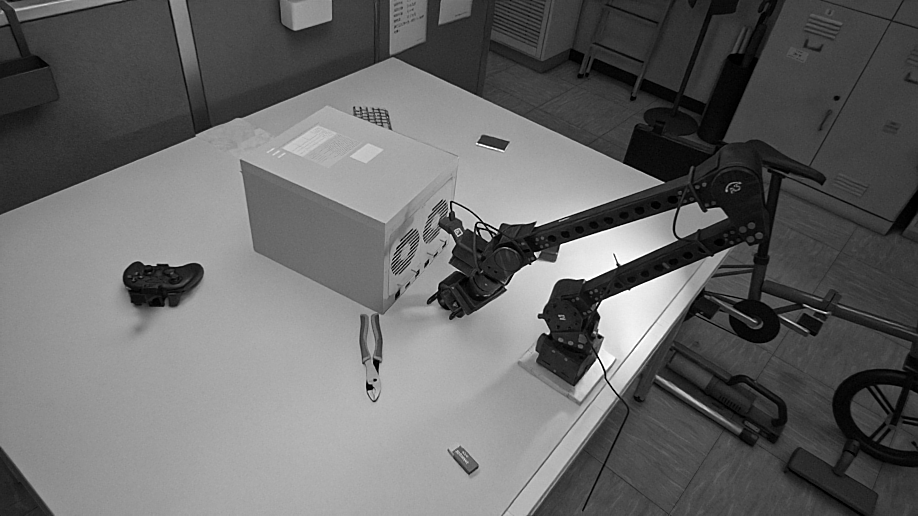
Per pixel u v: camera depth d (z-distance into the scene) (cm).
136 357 121.1
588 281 115.8
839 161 315.1
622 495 199.5
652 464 208.7
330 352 126.1
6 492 183.6
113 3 163.9
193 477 104.3
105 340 123.5
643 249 159.4
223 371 120.4
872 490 202.9
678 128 379.7
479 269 116.5
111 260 139.9
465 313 134.9
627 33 406.7
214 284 137.2
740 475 208.7
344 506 102.8
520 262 111.9
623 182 181.5
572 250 156.6
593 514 193.9
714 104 360.2
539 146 192.3
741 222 92.1
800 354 251.8
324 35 220.5
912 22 271.9
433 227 140.9
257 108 214.2
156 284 128.8
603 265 153.4
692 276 153.7
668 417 223.3
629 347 134.2
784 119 323.3
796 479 209.6
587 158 189.6
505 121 202.0
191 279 131.6
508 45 428.7
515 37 421.5
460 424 116.3
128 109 180.3
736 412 227.7
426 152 137.9
